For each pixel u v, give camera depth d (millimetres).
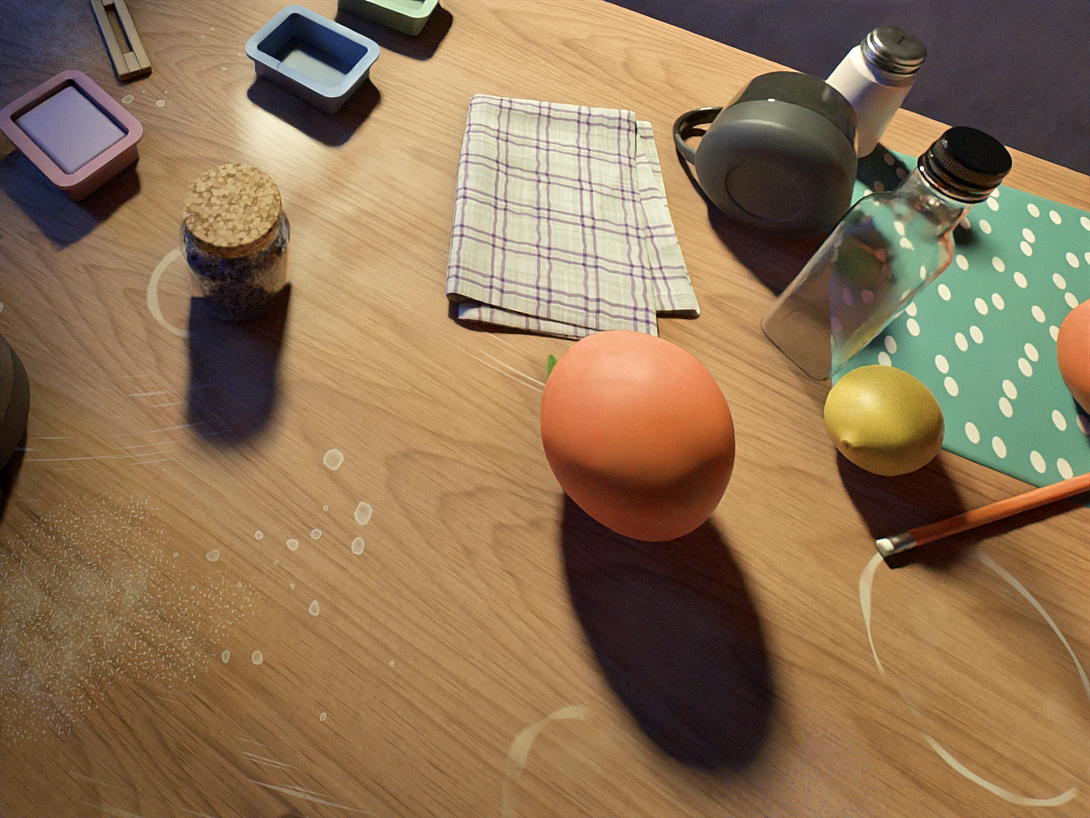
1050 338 524
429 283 539
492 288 527
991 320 532
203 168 604
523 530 432
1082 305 483
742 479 455
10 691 376
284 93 663
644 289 531
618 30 734
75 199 573
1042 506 450
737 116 551
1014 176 623
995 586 420
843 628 405
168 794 352
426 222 575
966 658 397
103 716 371
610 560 423
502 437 467
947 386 498
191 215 475
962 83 1515
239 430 466
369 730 370
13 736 364
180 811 348
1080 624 409
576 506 442
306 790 354
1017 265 564
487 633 398
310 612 402
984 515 438
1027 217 595
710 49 719
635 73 694
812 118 533
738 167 546
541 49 712
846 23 1564
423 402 481
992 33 1435
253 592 408
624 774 362
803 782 362
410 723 372
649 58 708
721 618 406
